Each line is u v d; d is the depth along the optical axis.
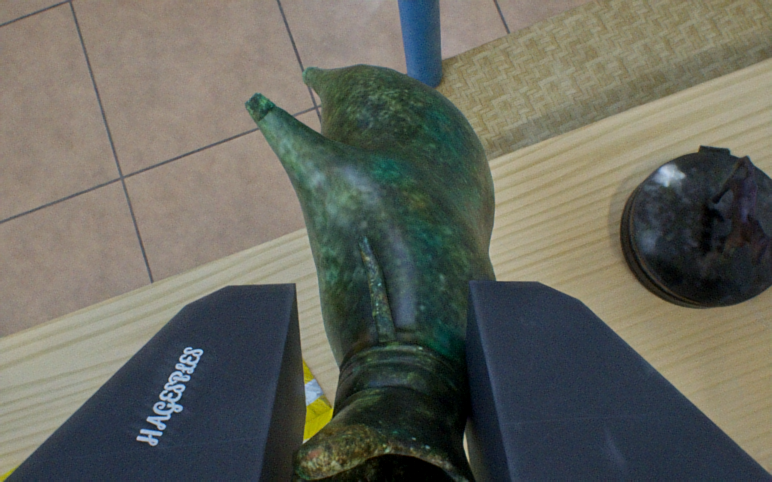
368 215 0.113
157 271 1.074
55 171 1.114
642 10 0.622
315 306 0.293
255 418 0.077
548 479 0.069
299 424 0.103
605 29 0.621
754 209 0.239
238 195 1.087
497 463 0.078
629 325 0.283
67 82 1.141
